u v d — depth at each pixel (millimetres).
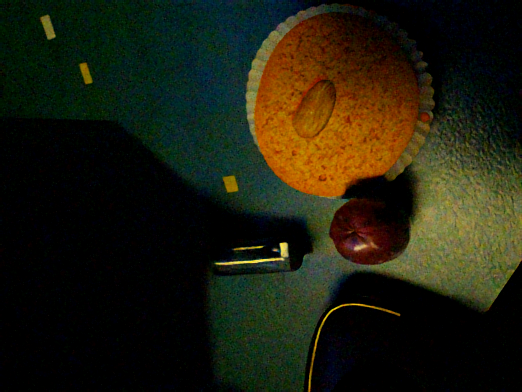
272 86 186
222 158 223
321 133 181
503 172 177
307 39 175
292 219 218
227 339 256
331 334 198
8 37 251
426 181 189
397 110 170
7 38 252
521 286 75
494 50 166
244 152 217
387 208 170
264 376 254
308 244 219
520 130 171
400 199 196
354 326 195
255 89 194
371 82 169
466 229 189
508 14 161
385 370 194
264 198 221
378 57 167
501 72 168
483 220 185
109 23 224
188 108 222
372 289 213
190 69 215
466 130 178
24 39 248
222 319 253
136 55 224
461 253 193
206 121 220
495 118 173
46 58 246
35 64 250
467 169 182
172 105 225
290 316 236
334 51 171
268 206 221
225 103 214
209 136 222
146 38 219
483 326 82
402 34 166
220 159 224
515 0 159
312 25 175
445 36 171
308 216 215
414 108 170
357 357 191
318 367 198
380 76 168
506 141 174
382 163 179
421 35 174
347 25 169
